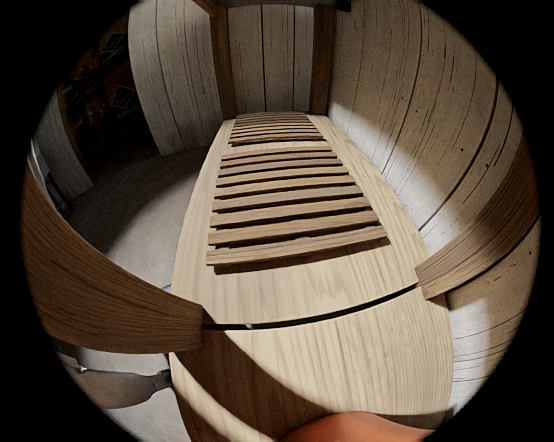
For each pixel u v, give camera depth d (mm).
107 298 56
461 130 122
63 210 630
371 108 373
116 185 754
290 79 640
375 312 195
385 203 328
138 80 407
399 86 229
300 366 157
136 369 205
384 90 286
